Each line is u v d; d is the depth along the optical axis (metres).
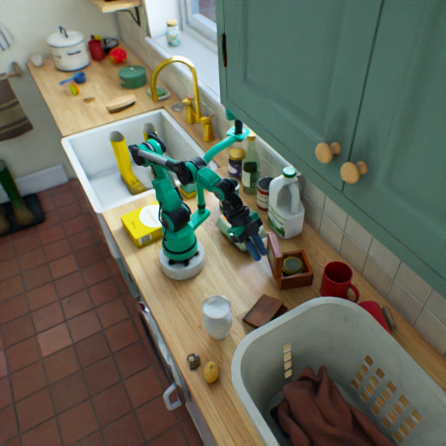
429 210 0.559
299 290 1.231
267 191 1.405
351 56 0.570
